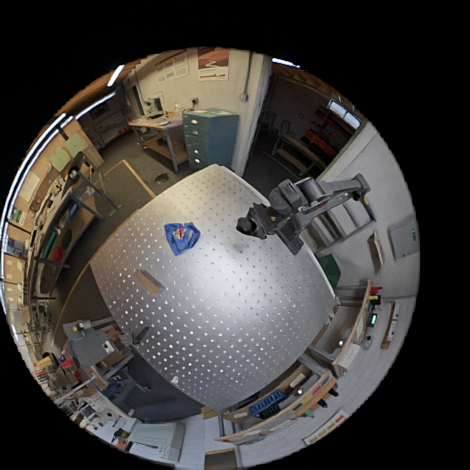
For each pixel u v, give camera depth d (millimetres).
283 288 570
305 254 608
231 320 540
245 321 538
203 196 675
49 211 584
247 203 668
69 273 1272
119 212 1482
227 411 721
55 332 908
